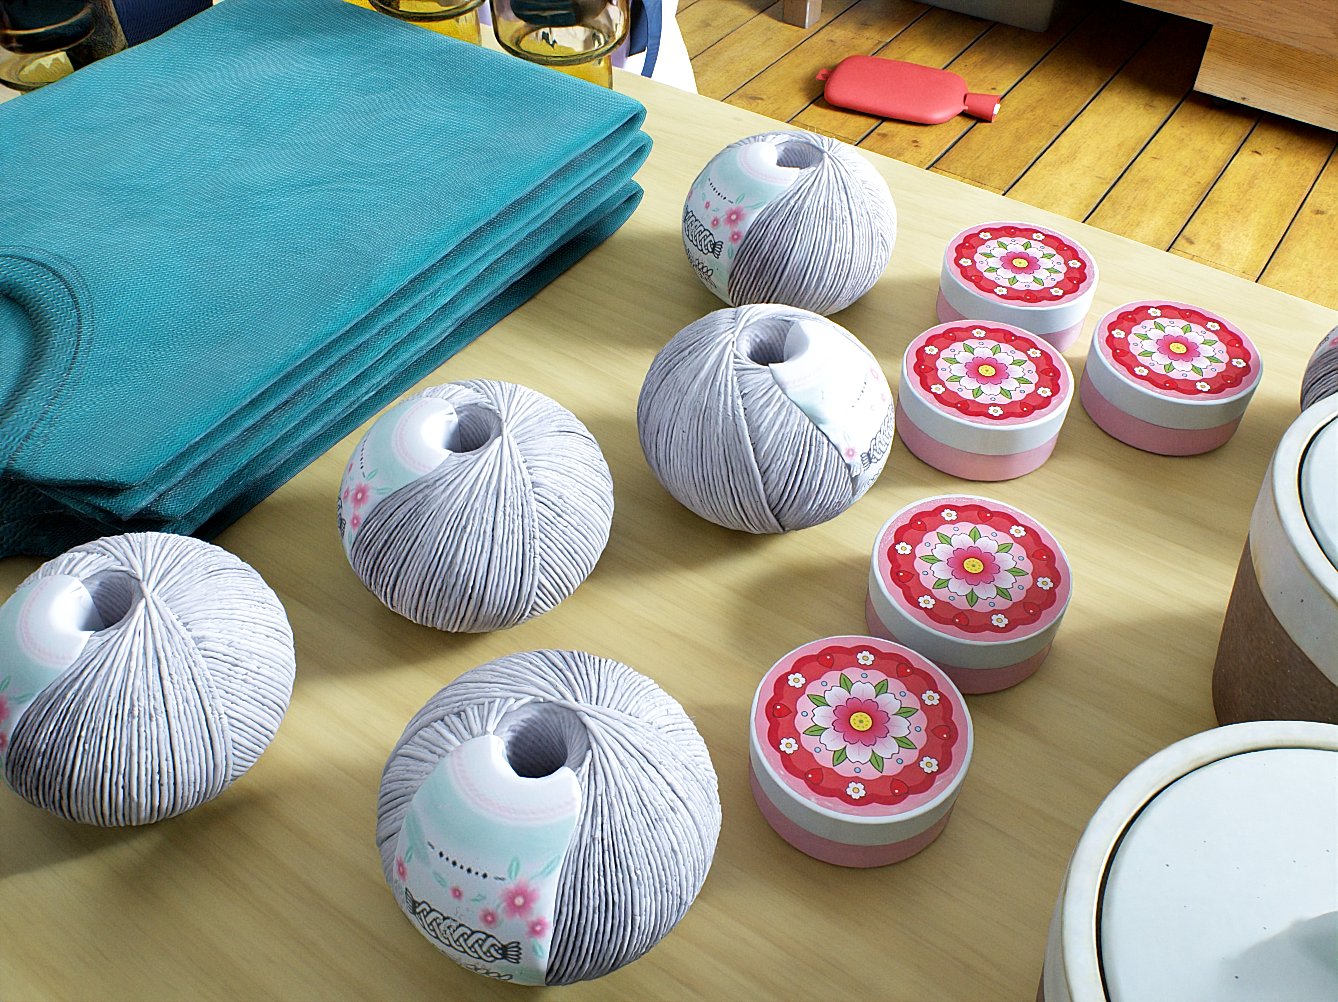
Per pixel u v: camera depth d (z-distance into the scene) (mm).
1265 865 266
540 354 557
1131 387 492
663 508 489
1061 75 2376
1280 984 247
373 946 363
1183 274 597
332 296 485
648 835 321
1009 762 406
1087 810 393
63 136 585
